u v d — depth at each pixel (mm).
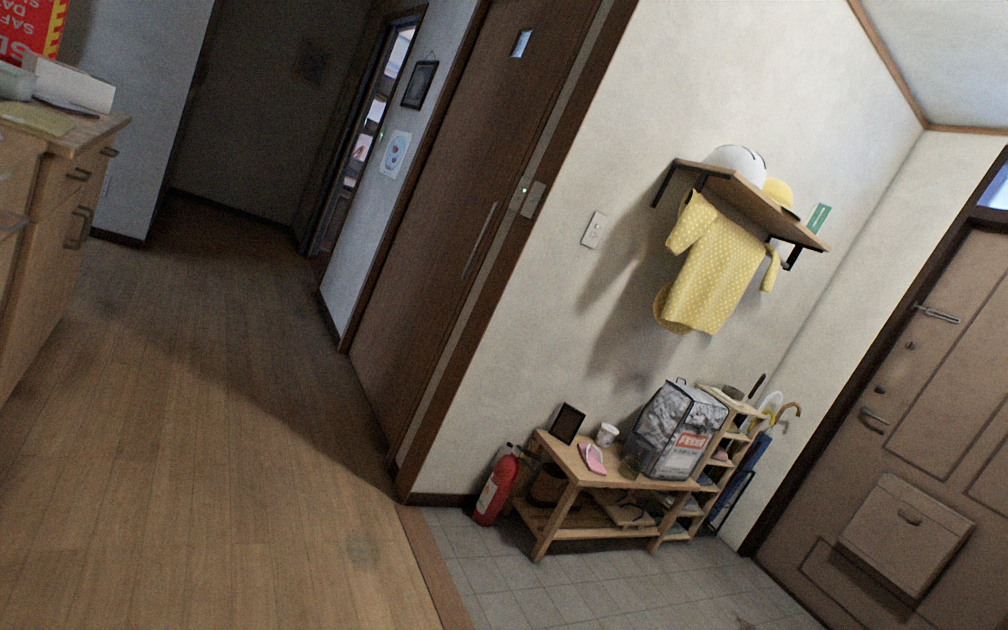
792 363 2894
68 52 2599
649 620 1970
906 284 2551
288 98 4651
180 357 2204
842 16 2024
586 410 2259
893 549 2350
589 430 2329
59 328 2019
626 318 2137
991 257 2410
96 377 1847
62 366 1824
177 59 2807
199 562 1353
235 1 4193
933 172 2582
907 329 2594
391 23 4050
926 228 2545
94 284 2455
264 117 4621
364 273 2990
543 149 1791
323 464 1968
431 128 2718
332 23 4578
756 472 2903
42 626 1073
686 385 2328
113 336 2128
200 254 3455
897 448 2507
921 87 2371
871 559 2405
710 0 1693
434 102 2770
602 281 1982
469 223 2197
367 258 3014
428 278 2388
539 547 1971
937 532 2248
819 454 2750
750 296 2517
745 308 2539
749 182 1727
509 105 2174
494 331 1826
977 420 2308
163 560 1315
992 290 2375
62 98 1626
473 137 2379
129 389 1865
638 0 1561
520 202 1812
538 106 1982
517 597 1766
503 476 2002
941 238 2486
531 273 1799
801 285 2708
